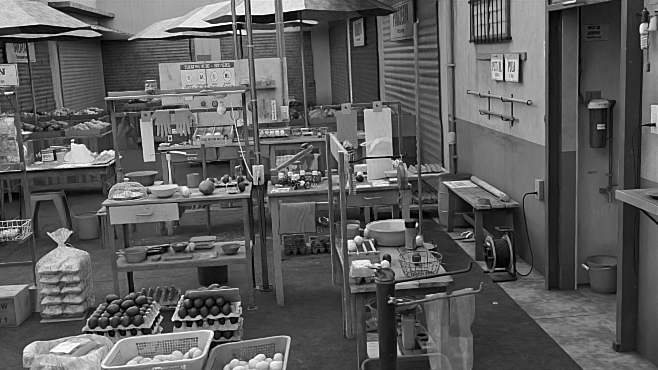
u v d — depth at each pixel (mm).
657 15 3240
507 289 4873
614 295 4657
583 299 4613
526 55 5197
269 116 7156
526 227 5062
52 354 2870
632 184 3664
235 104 7112
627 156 3638
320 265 5645
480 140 6503
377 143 4968
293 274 5446
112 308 3265
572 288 4809
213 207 6927
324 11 9570
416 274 3424
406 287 3309
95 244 6660
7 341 4382
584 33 4643
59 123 9423
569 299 4625
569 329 4141
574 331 4109
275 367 2894
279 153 8990
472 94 6674
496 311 4480
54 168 6612
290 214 4594
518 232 5610
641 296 3728
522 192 5461
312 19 9779
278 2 6969
